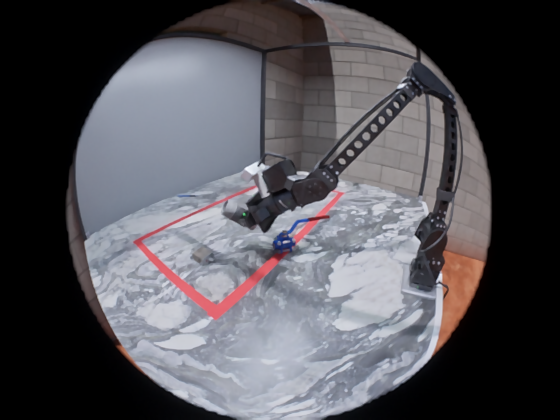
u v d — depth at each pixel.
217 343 0.326
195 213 0.867
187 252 0.605
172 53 0.697
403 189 1.951
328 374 0.261
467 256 1.553
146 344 0.267
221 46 0.958
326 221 0.823
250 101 1.396
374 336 0.331
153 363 0.222
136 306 0.362
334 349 0.317
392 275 0.509
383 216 0.870
